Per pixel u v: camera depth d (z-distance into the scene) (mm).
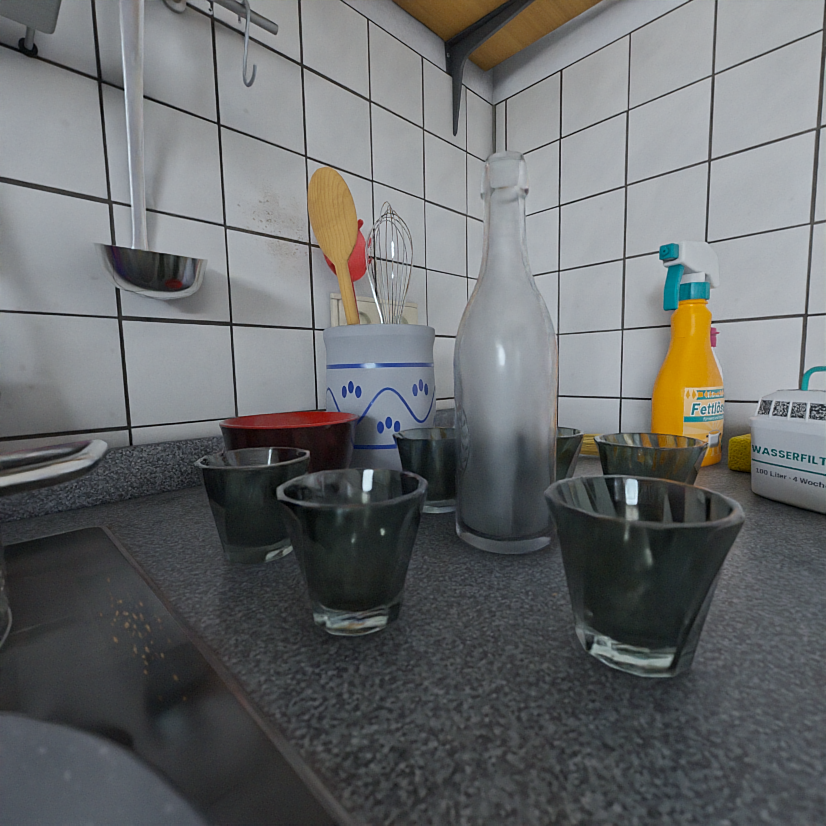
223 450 462
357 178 580
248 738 128
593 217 668
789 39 497
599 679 156
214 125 450
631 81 615
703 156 563
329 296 559
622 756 125
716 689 150
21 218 353
